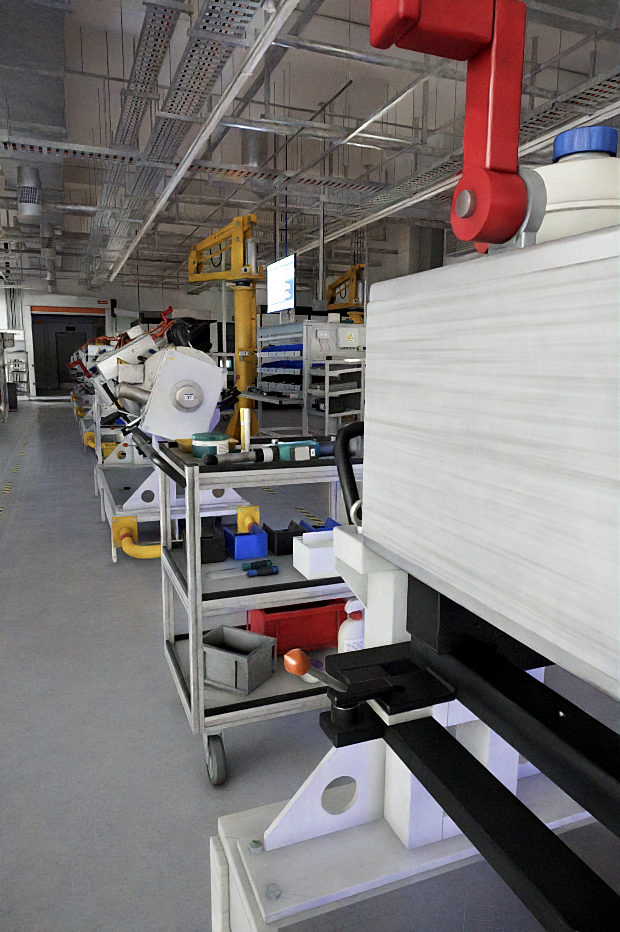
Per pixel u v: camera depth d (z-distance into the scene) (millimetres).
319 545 1782
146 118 8930
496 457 440
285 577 1782
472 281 474
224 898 1127
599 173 520
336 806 1229
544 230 546
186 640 2107
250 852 1091
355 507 1002
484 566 459
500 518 439
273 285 7787
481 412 453
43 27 5162
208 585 1713
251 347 8926
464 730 1197
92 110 8660
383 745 1151
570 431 374
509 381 422
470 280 476
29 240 12913
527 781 1282
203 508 3698
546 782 1280
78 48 6938
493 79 411
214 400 3490
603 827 1176
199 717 1655
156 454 1523
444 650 748
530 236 435
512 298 415
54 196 10511
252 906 1002
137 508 3598
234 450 1885
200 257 9703
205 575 1781
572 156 570
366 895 1024
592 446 359
